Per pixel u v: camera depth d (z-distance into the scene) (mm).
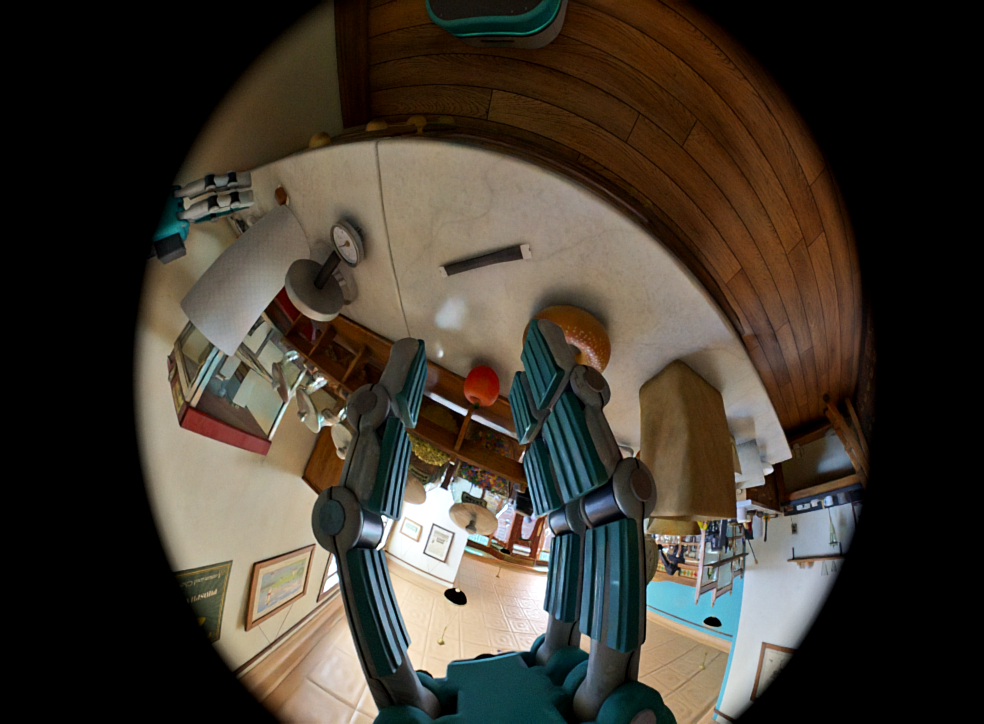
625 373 223
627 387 241
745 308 578
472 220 145
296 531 796
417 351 66
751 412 154
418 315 278
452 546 3775
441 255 183
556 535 62
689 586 2426
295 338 368
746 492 557
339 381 360
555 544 57
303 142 275
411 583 2976
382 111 459
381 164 109
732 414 179
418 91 401
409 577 3094
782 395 663
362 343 423
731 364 133
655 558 430
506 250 156
